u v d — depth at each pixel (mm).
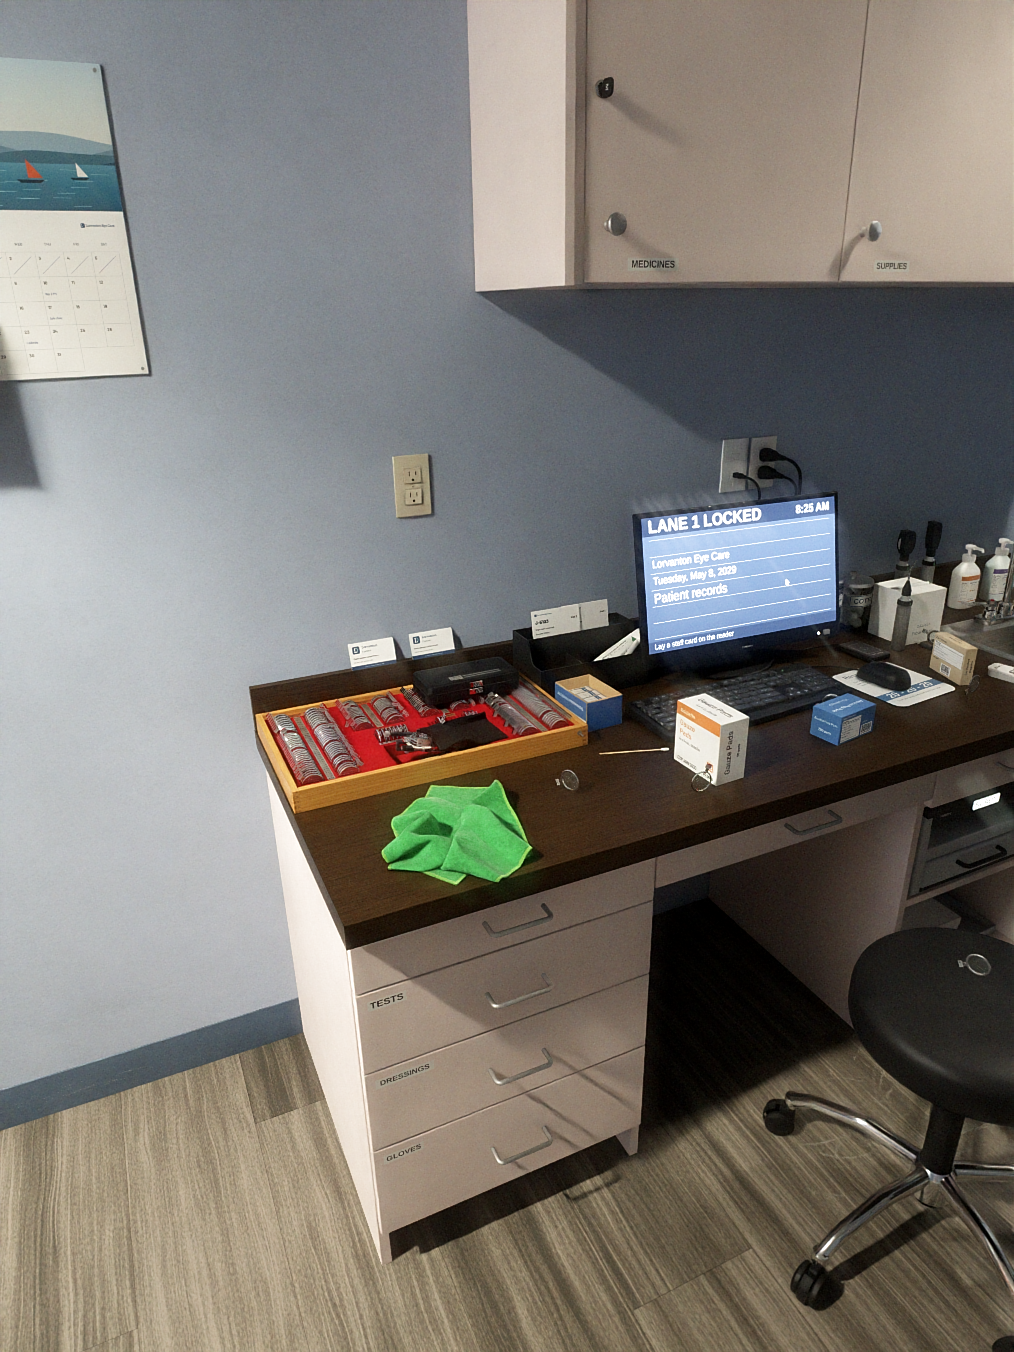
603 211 1283
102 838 1629
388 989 1254
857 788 1481
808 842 1981
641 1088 1580
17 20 1183
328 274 1461
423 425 1617
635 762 1530
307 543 1602
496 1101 1430
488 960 1316
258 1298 1435
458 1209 1576
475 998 1331
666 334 1762
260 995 1897
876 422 2073
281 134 1362
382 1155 1363
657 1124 1733
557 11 1176
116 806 1620
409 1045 1308
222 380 1448
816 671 1830
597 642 1844
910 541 2118
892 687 1781
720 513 1773
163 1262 1493
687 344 1790
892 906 1779
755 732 1628
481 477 1701
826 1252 1393
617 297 1691
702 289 1761
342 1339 1375
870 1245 1497
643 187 1296
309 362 1496
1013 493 2364
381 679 1737
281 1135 1726
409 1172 1402
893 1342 1353
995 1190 1584
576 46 1187
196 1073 1872
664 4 1217
